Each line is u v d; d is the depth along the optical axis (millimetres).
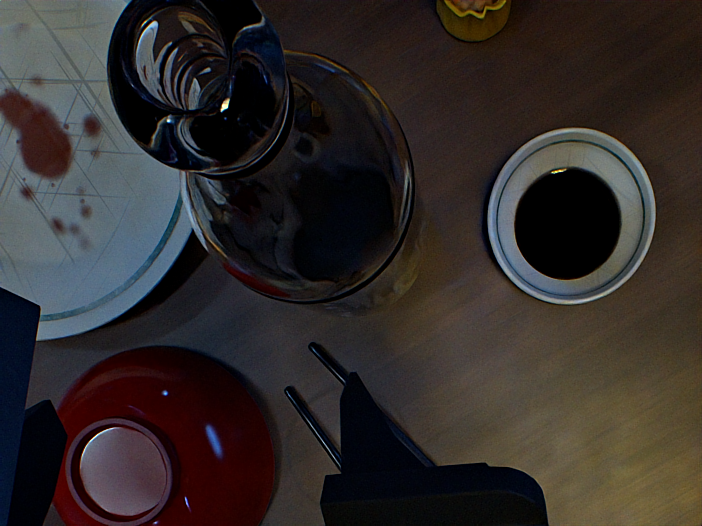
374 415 154
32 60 376
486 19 351
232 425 379
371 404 159
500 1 339
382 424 150
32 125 381
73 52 375
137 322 400
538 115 374
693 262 382
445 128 377
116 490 366
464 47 370
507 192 367
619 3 364
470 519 104
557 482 404
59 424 185
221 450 372
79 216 388
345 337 396
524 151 357
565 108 373
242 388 398
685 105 370
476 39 363
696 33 365
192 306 397
